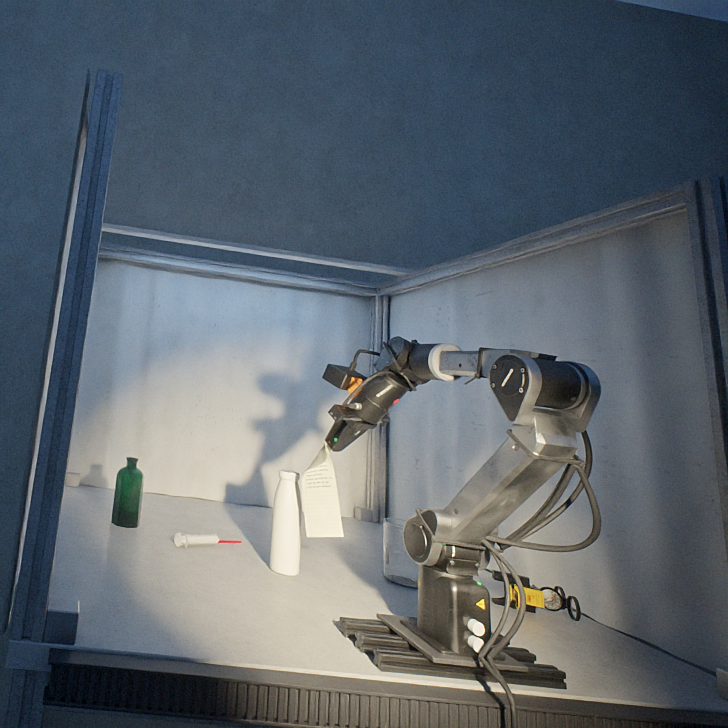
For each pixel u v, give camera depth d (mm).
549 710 611
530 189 2015
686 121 2156
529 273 1209
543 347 1146
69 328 692
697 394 848
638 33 2228
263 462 1659
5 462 1625
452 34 2131
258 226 1872
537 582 1083
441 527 694
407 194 1958
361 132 1994
